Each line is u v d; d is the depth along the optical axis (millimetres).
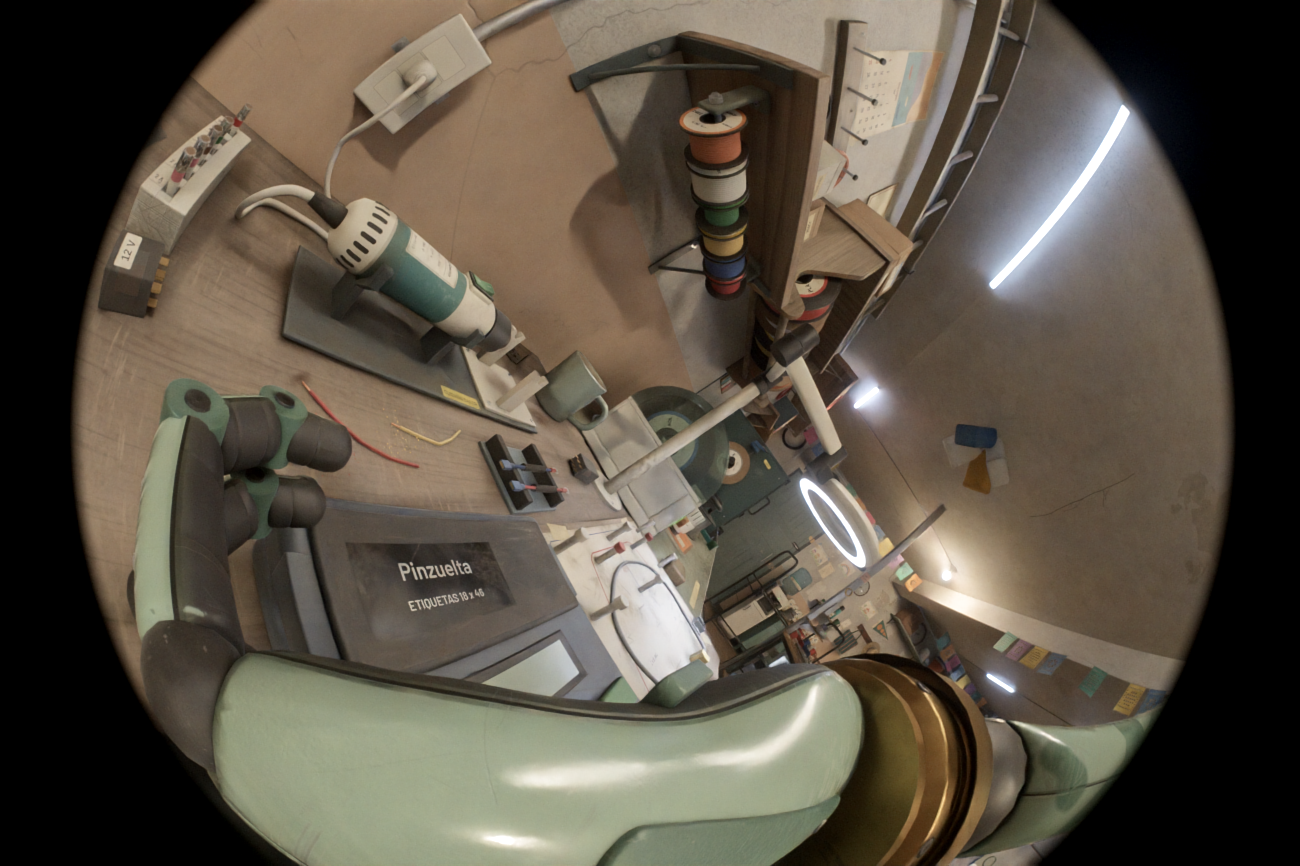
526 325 592
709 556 1314
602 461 705
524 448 366
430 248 186
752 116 288
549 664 120
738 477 1589
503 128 276
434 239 348
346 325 172
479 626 101
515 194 364
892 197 827
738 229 394
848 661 54
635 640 281
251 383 90
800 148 272
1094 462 718
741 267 488
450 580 103
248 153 78
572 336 698
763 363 1128
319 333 144
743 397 512
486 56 170
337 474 127
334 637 53
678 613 431
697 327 970
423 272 183
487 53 184
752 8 217
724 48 217
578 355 502
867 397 2745
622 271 612
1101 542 687
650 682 248
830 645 4018
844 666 50
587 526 361
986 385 1367
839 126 463
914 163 701
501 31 167
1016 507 1429
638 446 696
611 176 416
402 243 159
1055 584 1106
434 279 193
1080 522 859
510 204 373
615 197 455
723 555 4657
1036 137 360
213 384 66
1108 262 352
